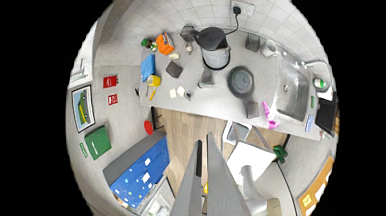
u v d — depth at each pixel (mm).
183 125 1717
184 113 1624
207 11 206
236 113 491
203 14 233
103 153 477
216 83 472
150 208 1485
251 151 527
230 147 1561
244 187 422
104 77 433
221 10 184
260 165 537
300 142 623
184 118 1659
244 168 560
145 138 1607
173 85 554
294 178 497
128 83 978
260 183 882
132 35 252
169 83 558
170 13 198
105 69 411
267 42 233
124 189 587
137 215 813
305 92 248
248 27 250
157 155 1589
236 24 265
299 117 350
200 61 454
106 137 574
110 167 579
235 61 395
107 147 577
